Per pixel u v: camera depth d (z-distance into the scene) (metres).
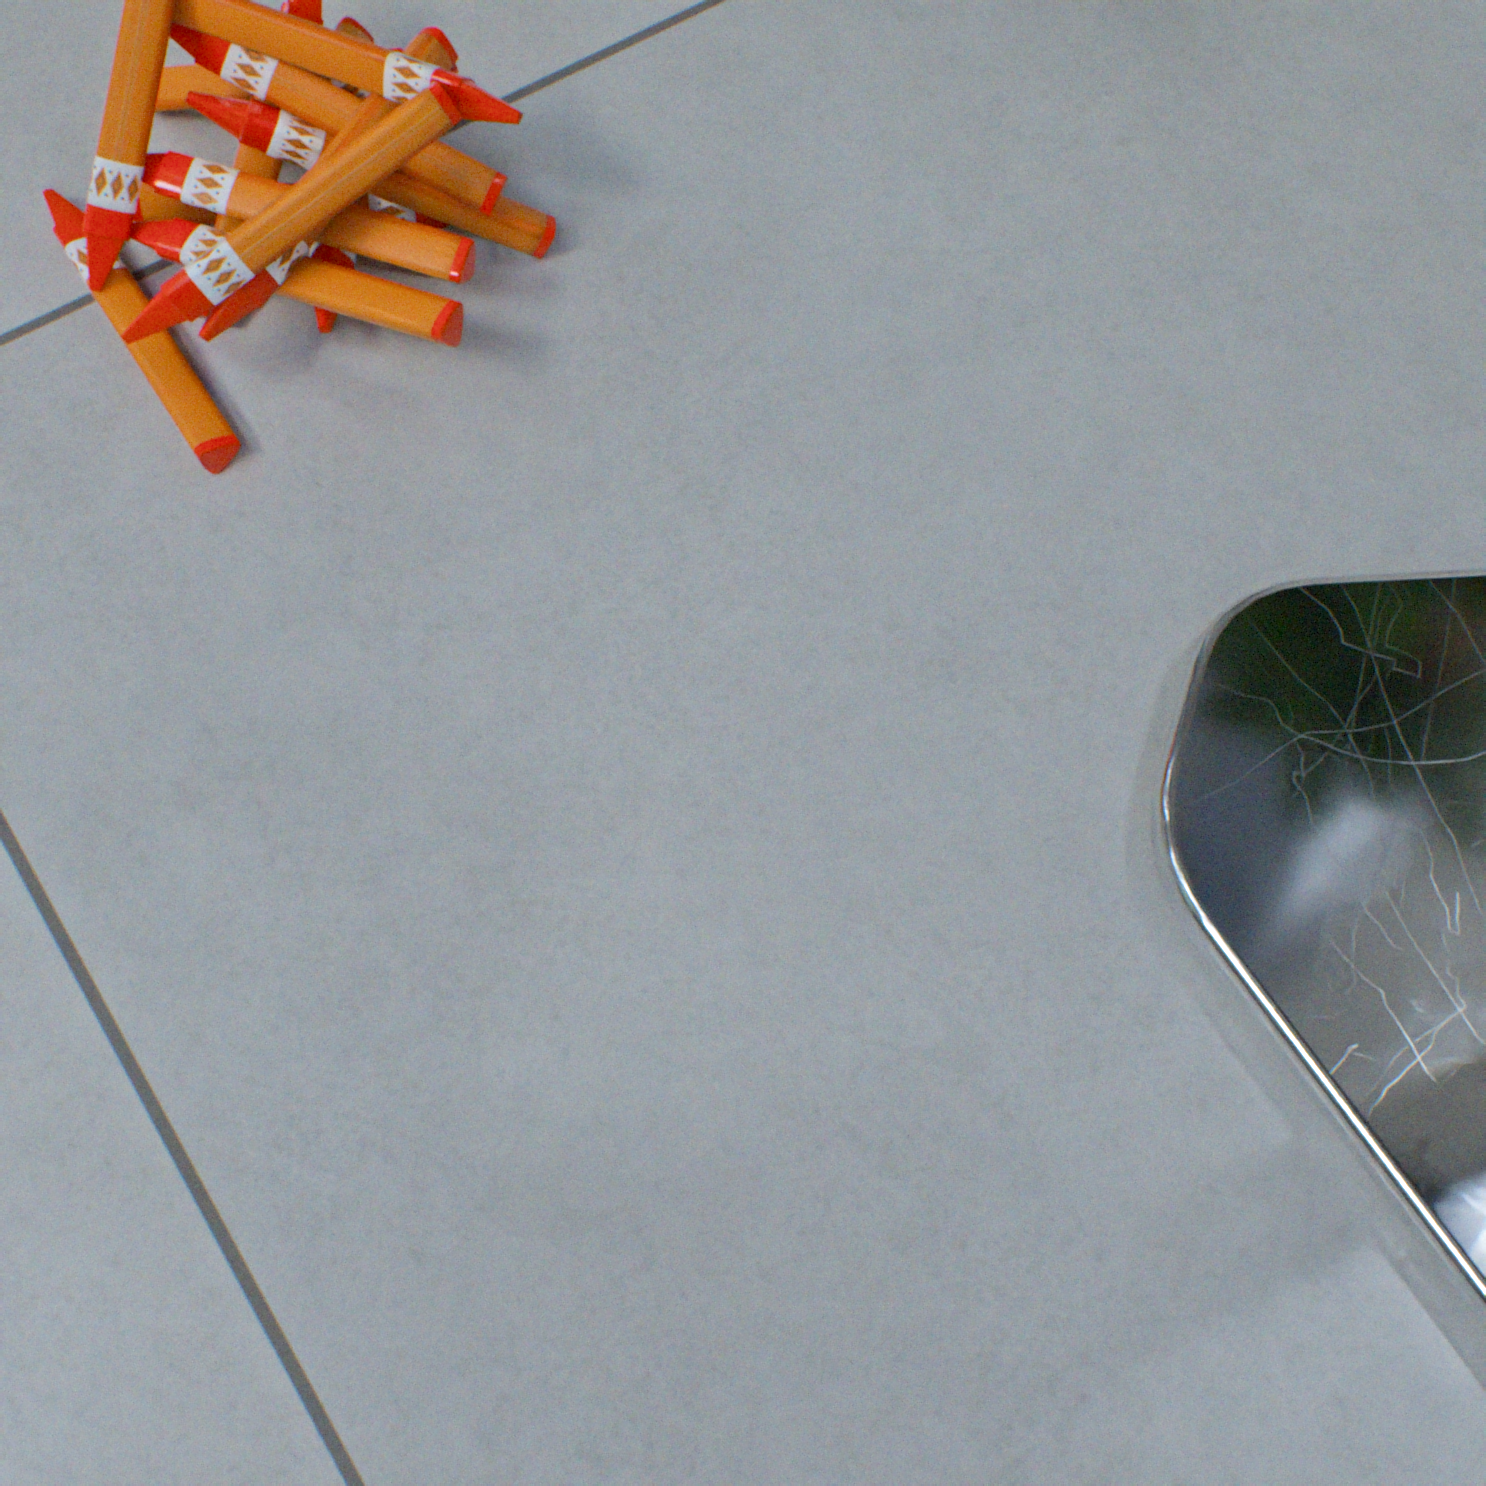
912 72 0.632
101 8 0.637
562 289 0.600
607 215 0.610
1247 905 0.513
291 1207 0.497
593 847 0.533
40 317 0.593
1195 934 0.515
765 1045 0.514
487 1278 0.491
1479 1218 0.484
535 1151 0.503
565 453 0.579
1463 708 0.535
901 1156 0.504
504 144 0.619
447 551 0.566
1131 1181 0.502
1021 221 0.611
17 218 0.606
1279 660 0.539
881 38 0.637
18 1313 0.487
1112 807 0.540
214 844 0.532
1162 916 0.529
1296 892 0.515
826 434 0.582
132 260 0.601
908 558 0.567
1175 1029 0.517
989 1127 0.507
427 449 0.578
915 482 0.577
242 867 0.530
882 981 0.521
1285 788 0.525
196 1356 0.483
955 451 0.581
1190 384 0.590
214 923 0.524
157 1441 0.476
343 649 0.554
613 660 0.554
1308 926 0.511
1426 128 0.626
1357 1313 0.491
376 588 0.561
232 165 0.615
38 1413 0.478
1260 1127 0.508
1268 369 0.593
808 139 0.622
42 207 0.608
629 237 0.607
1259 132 0.625
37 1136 0.503
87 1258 0.492
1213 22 0.641
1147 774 0.544
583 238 0.607
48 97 0.623
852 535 0.570
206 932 0.523
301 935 0.523
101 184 0.566
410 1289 0.490
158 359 0.575
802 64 0.632
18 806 0.535
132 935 0.523
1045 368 0.592
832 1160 0.503
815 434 0.582
